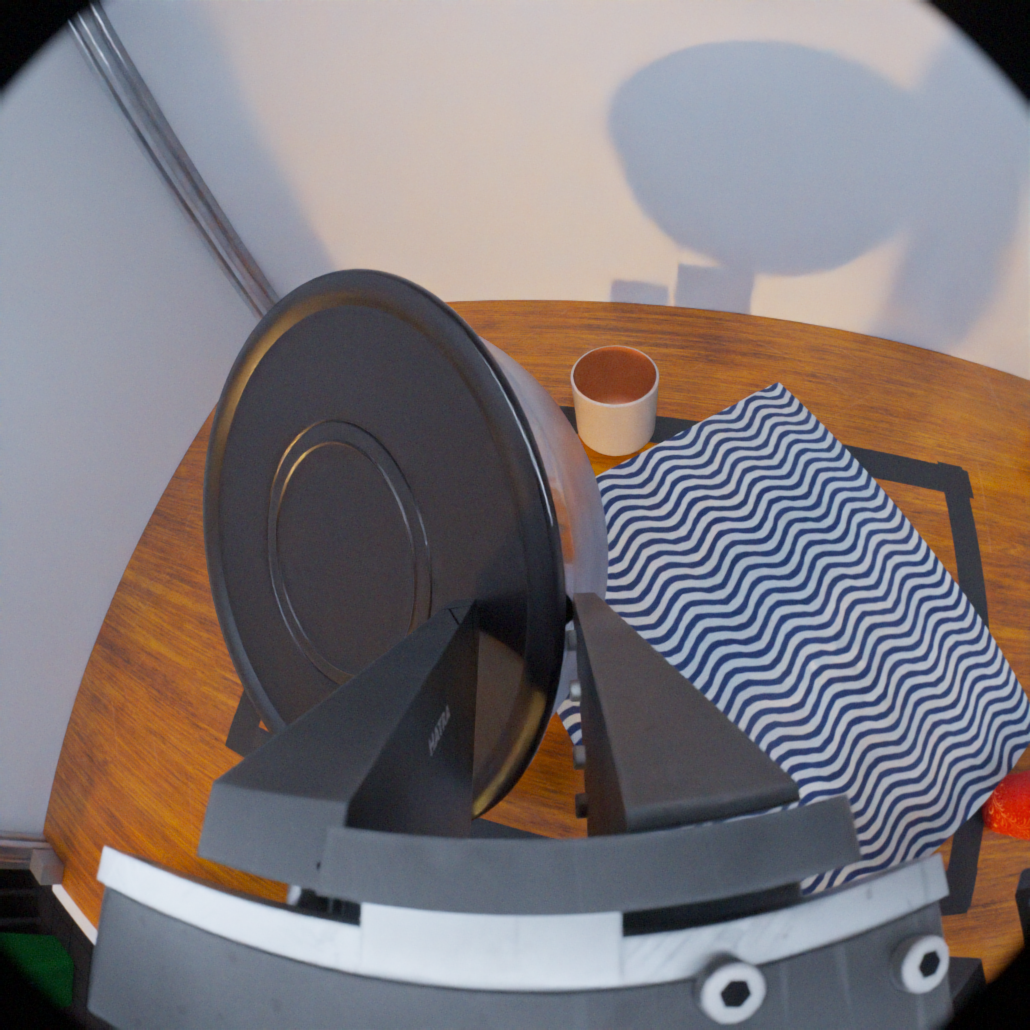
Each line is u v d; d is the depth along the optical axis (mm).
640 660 78
